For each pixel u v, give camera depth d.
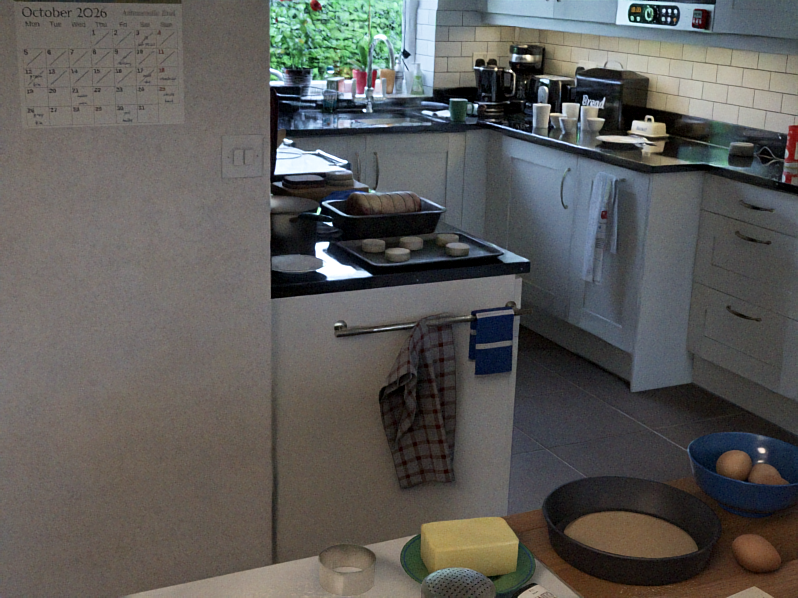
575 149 4.456
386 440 2.561
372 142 4.864
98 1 1.966
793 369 3.846
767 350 3.963
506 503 2.773
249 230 2.217
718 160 4.193
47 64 1.956
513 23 5.322
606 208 4.270
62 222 2.050
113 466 2.226
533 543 1.276
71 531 2.224
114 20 1.987
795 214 3.768
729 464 1.390
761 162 4.180
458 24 5.547
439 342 2.497
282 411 2.420
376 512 2.603
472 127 5.037
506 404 2.686
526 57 5.452
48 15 1.935
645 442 3.846
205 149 2.132
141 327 2.172
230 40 2.096
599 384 4.390
